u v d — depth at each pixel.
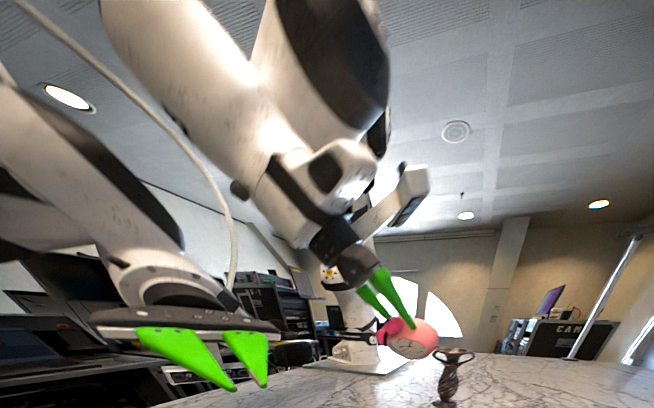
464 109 1.613
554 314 1.872
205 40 0.146
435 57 1.298
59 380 1.015
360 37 0.164
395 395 0.494
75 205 0.171
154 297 0.190
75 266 1.485
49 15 1.164
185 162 2.282
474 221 3.439
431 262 4.310
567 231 3.536
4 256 0.180
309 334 3.084
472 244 3.969
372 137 0.410
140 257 0.197
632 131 1.753
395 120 1.720
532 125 1.727
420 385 0.573
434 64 1.334
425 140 1.905
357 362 0.744
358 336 0.696
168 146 2.067
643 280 2.869
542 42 1.213
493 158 2.091
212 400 0.434
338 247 0.238
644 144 1.875
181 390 1.452
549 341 1.946
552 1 1.057
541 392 0.547
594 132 1.773
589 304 4.013
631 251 0.764
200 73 0.151
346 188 0.199
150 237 0.210
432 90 1.486
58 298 1.453
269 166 0.182
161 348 0.167
